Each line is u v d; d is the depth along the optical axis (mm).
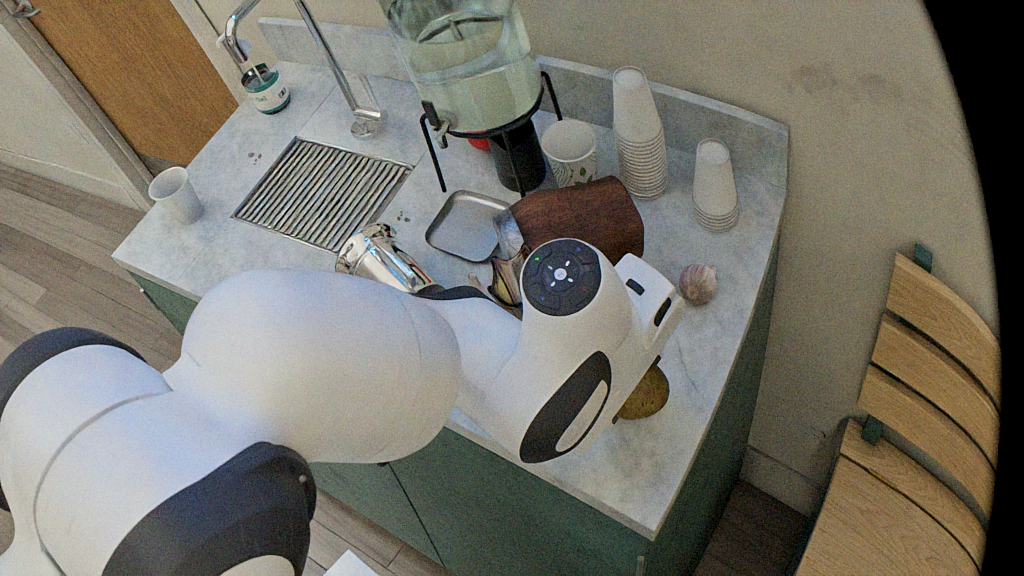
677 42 733
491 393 588
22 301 3192
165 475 364
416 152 1147
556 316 525
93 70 2442
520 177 907
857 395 799
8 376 458
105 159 2844
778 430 1075
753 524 1210
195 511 345
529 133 958
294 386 386
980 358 371
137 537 349
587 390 536
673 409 708
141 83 2289
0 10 2371
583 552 873
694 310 739
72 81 2581
